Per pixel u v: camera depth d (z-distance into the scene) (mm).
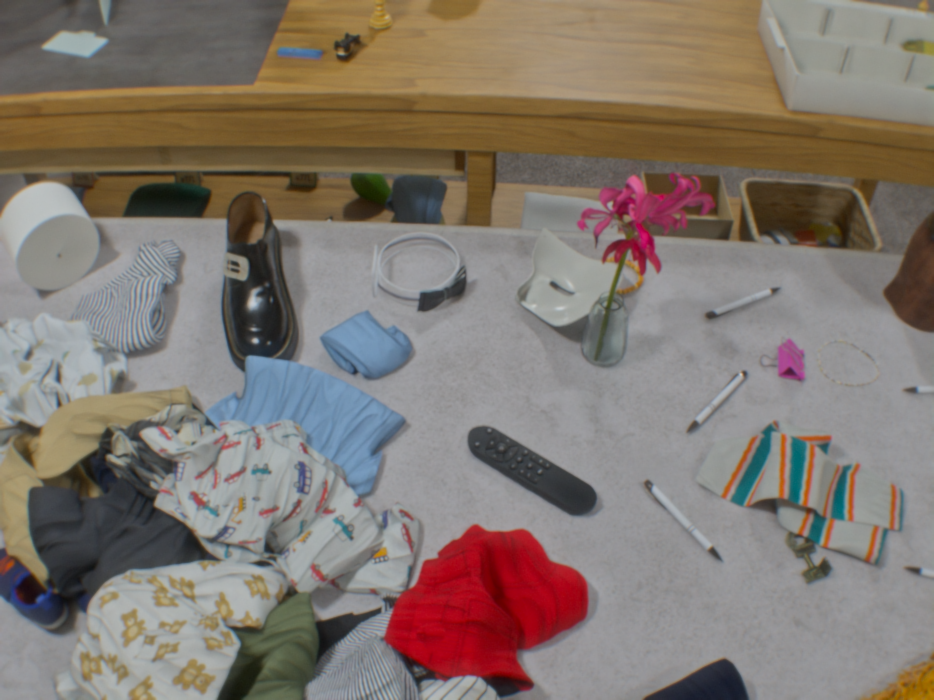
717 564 1051
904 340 1270
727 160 1422
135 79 1401
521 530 1065
